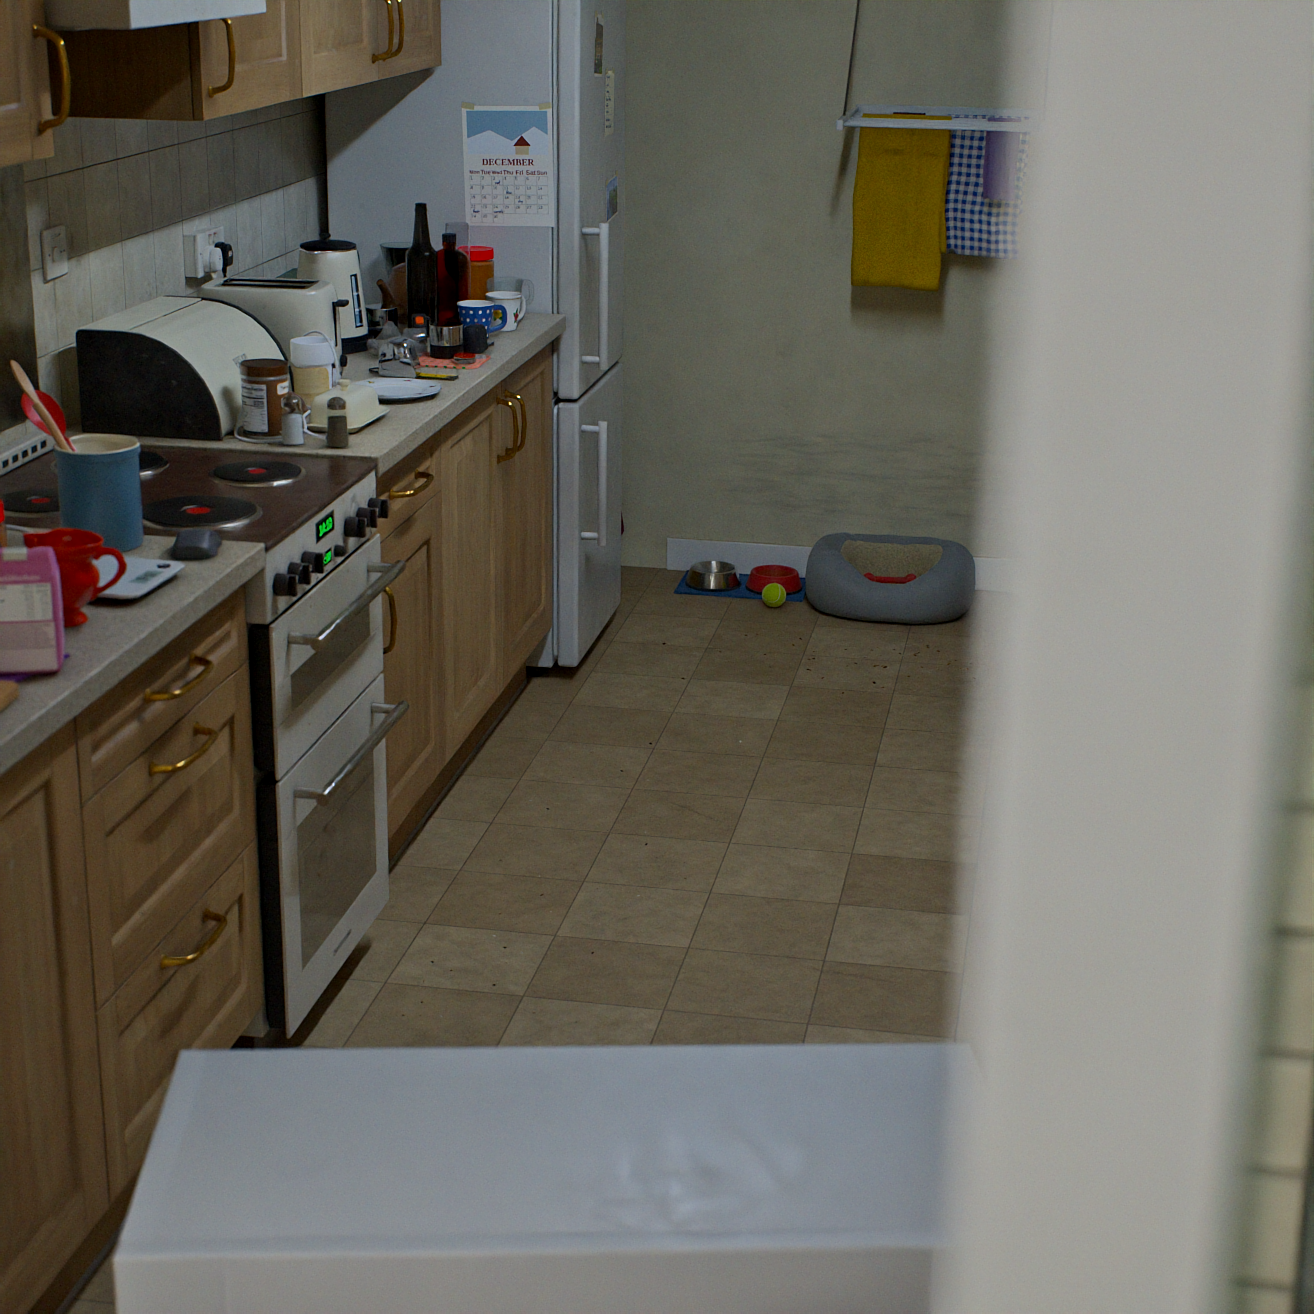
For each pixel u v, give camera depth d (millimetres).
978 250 5974
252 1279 1846
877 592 6000
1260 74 288
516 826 4669
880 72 5973
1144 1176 338
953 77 5943
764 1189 1945
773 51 6005
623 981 4004
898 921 4259
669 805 4791
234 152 4761
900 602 5988
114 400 3964
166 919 3141
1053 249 299
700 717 5314
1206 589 309
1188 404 302
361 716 3861
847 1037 3818
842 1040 3807
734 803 4807
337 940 3816
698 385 6322
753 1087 2113
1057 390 305
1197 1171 337
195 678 3073
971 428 6222
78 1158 2907
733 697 5452
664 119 6112
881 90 5987
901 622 6015
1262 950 324
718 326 6260
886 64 5964
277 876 3529
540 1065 2147
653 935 4185
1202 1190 337
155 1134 2016
